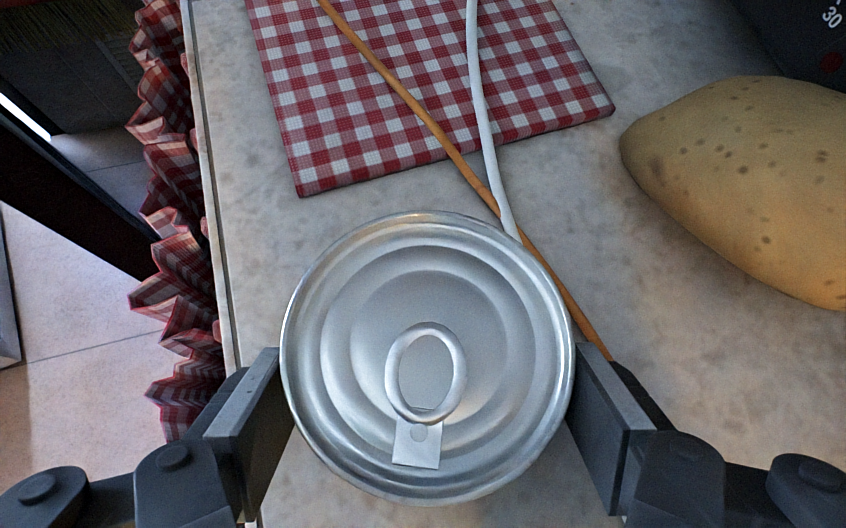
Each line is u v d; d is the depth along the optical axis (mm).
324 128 168
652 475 73
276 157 168
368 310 115
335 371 109
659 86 190
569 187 170
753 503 73
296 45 182
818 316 156
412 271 120
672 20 205
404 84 177
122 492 77
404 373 109
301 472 130
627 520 59
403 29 188
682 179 135
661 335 150
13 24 861
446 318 115
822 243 114
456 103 175
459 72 181
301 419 101
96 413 912
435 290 118
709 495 69
